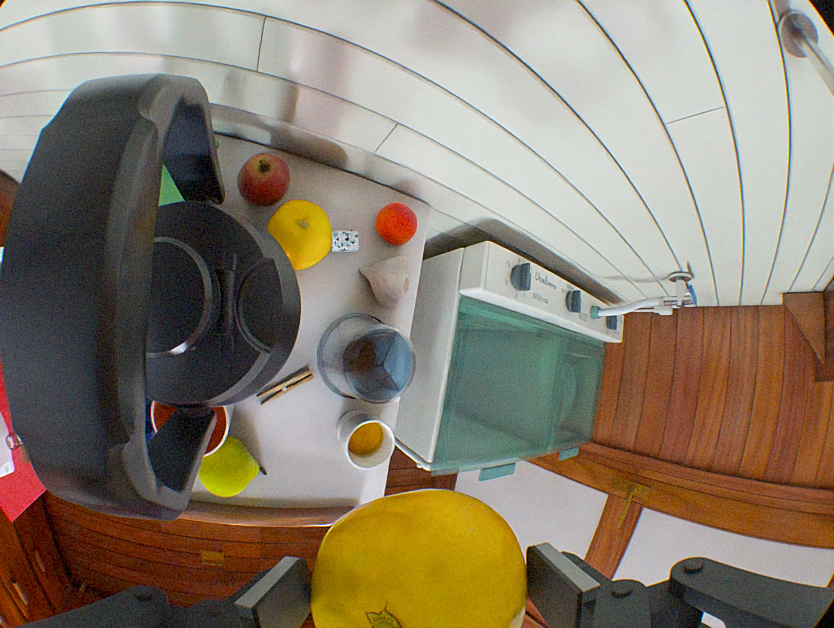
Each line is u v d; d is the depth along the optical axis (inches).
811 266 6.23
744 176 5.73
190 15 4.25
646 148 7.69
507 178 12.85
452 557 2.31
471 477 49.63
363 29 5.94
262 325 4.96
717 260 12.62
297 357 13.31
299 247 10.89
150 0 2.95
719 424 17.57
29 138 5.66
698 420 19.94
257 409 12.29
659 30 3.17
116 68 5.05
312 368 13.66
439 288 20.16
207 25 4.89
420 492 3.41
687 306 23.43
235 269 4.01
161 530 31.02
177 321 2.99
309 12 5.21
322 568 2.53
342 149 12.65
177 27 4.52
